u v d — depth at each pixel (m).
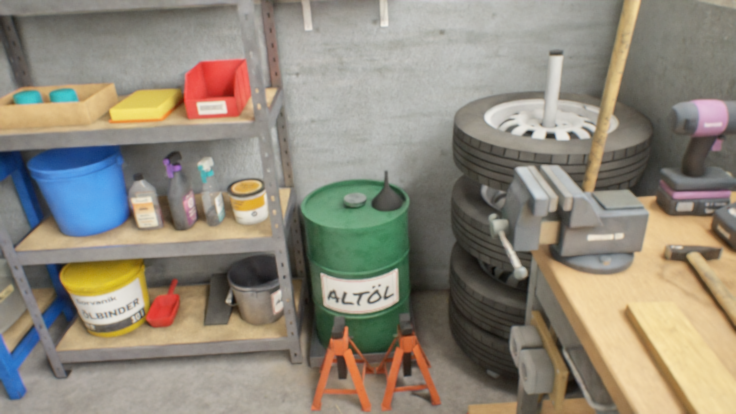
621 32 0.942
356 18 1.825
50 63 1.855
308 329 2.158
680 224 1.042
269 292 1.945
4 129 1.602
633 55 1.801
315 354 2.025
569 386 1.838
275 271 2.106
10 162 1.909
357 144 2.036
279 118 1.961
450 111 1.988
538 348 1.123
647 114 1.736
